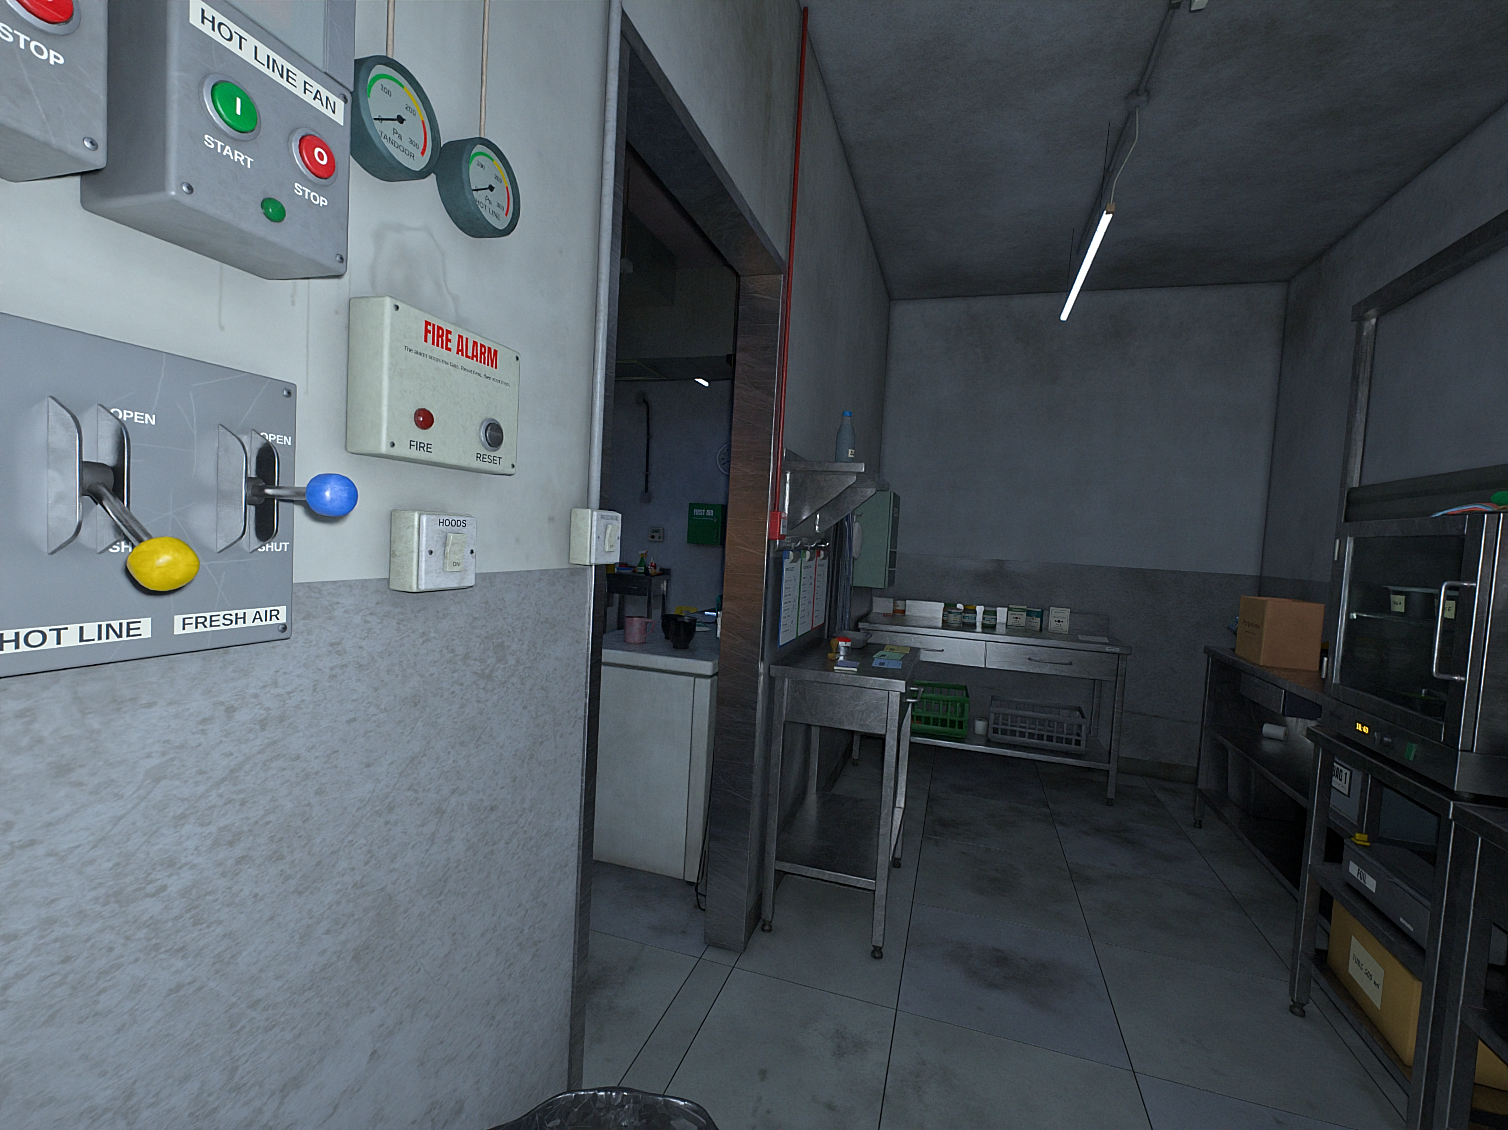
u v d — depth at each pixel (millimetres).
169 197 425
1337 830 2097
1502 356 2169
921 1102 1583
